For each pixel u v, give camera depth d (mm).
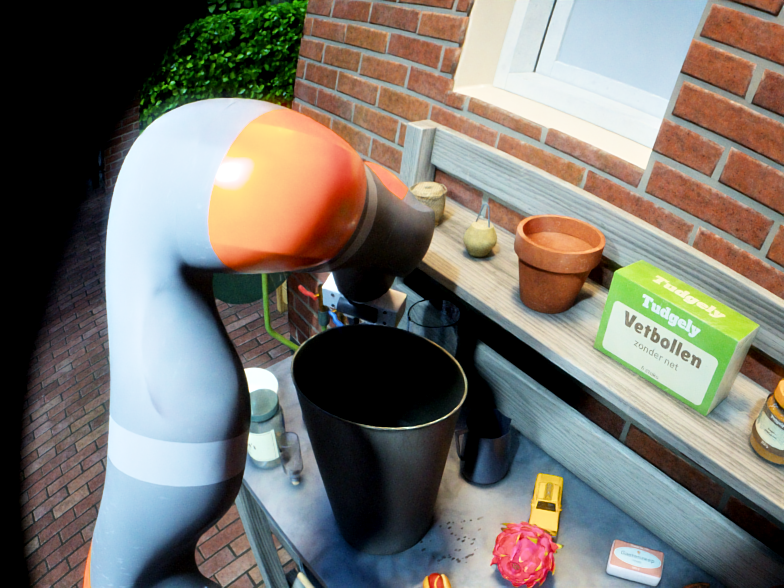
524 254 800
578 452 1098
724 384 819
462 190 1046
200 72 2474
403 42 929
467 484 1032
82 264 1969
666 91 960
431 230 698
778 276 837
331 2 953
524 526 899
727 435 823
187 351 313
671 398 838
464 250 937
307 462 928
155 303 287
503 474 1051
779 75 686
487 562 942
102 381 1646
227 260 306
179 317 308
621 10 904
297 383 699
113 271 260
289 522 839
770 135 736
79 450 1417
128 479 293
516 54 970
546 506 1043
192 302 324
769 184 774
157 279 284
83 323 1756
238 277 1184
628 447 1145
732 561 1035
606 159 871
